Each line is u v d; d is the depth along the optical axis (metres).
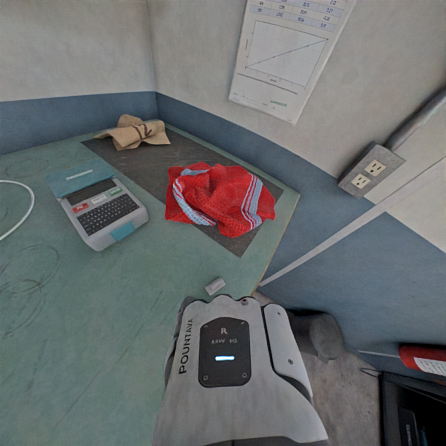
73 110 0.335
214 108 0.424
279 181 0.465
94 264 0.201
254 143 0.437
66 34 0.249
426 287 0.395
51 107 0.297
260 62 0.282
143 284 0.206
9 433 0.096
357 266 0.506
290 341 0.068
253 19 0.238
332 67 0.240
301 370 0.054
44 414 0.108
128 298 0.189
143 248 0.237
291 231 0.589
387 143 0.254
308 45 0.230
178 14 0.297
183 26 0.310
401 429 0.703
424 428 0.698
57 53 0.255
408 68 0.191
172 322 0.187
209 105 0.425
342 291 0.636
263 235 0.316
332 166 0.359
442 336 0.465
